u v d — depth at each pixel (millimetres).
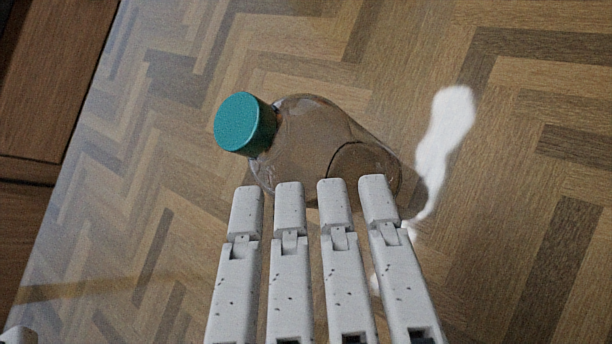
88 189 580
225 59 448
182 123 472
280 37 401
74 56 778
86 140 616
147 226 472
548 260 229
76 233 574
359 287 109
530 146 246
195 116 460
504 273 241
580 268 219
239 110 157
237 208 142
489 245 249
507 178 250
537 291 229
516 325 231
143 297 449
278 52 398
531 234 236
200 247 409
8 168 749
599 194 221
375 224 133
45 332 569
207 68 465
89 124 621
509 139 254
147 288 448
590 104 232
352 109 331
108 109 593
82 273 541
